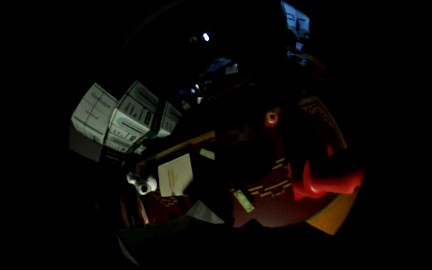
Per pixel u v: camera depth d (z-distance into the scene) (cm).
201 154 32.0
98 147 57.1
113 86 76.9
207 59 214.0
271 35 162.8
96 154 50.4
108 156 75.6
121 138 38.5
